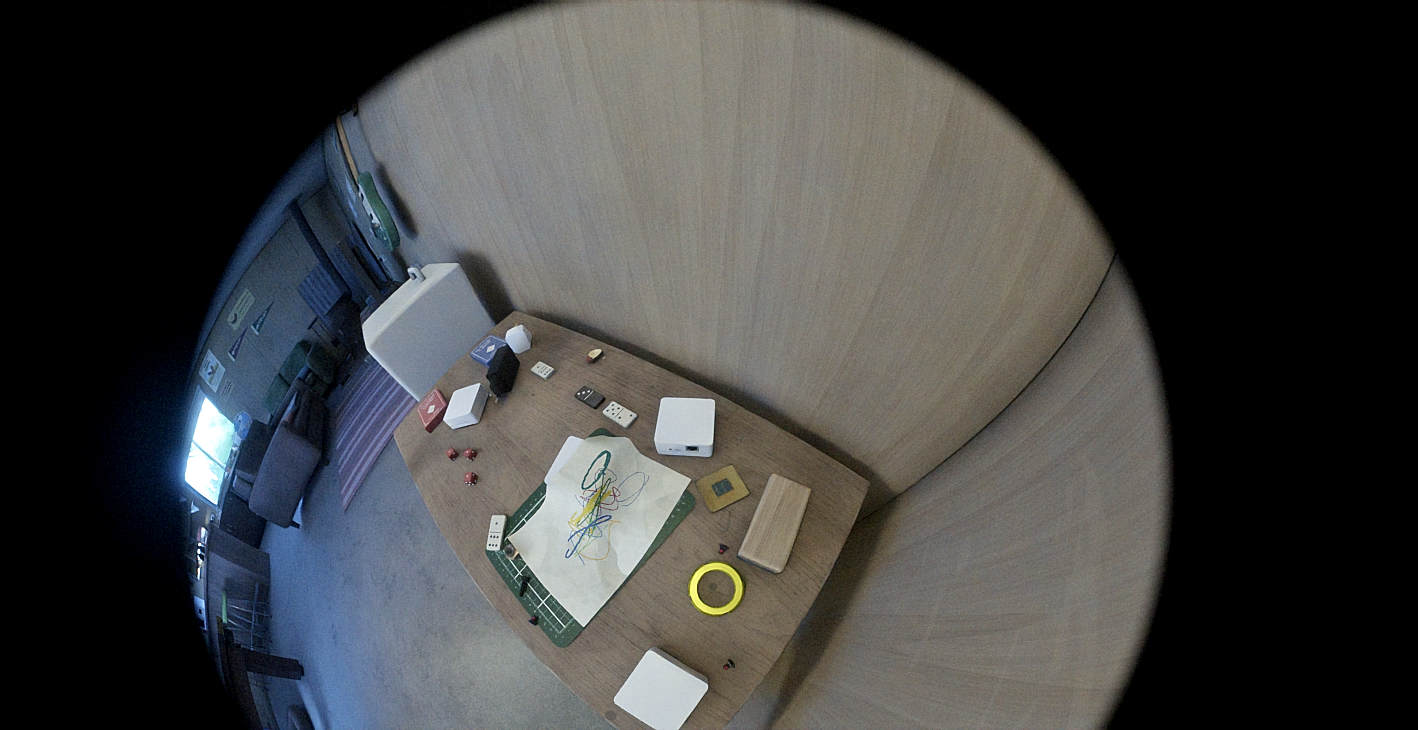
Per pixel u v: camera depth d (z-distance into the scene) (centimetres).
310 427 111.9
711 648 27.6
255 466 59.2
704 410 35.9
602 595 30.5
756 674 25.9
